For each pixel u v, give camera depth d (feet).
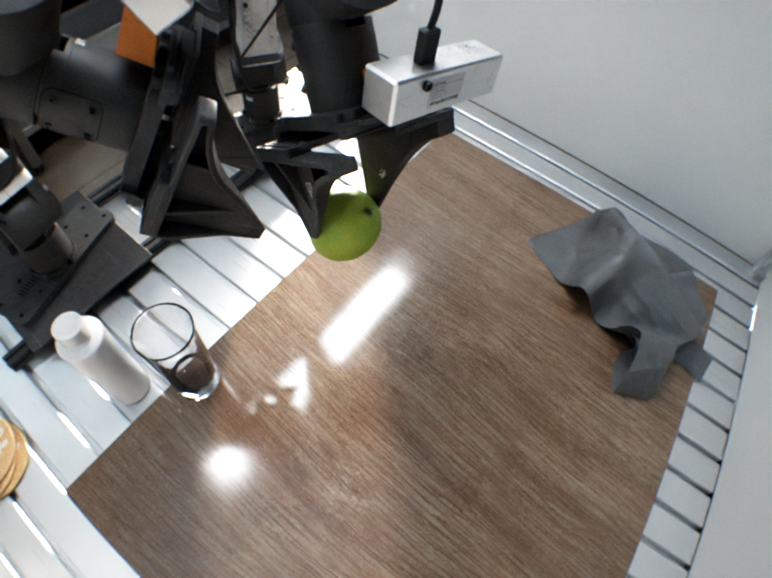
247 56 2.021
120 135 0.818
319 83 0.945
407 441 1.762
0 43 0.543
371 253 2.236
